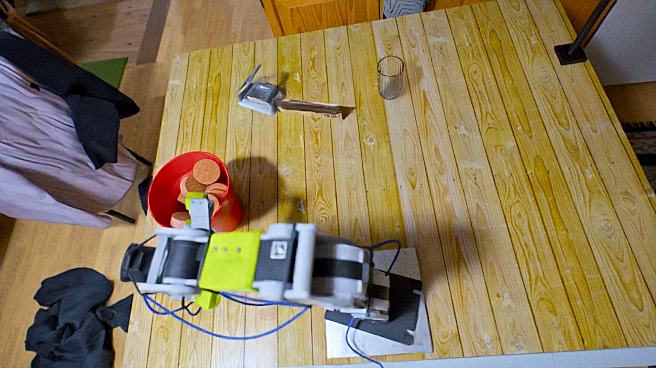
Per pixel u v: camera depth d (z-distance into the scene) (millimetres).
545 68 887
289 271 365
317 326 722
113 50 2389
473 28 975
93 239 1806
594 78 854
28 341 1530
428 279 725
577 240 711
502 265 714
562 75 871
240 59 1066
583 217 727
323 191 844
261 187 875
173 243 441
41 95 1239
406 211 792
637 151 1549
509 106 859
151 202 721
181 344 750
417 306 691
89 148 1438
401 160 845
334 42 1035
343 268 392
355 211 810
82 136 1384
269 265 379
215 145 949
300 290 349
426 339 673
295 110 919
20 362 1601
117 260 1736
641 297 653
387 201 808
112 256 1749
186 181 734
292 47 1053
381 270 730
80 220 1463
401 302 698
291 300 367
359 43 1018
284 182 870
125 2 2590
